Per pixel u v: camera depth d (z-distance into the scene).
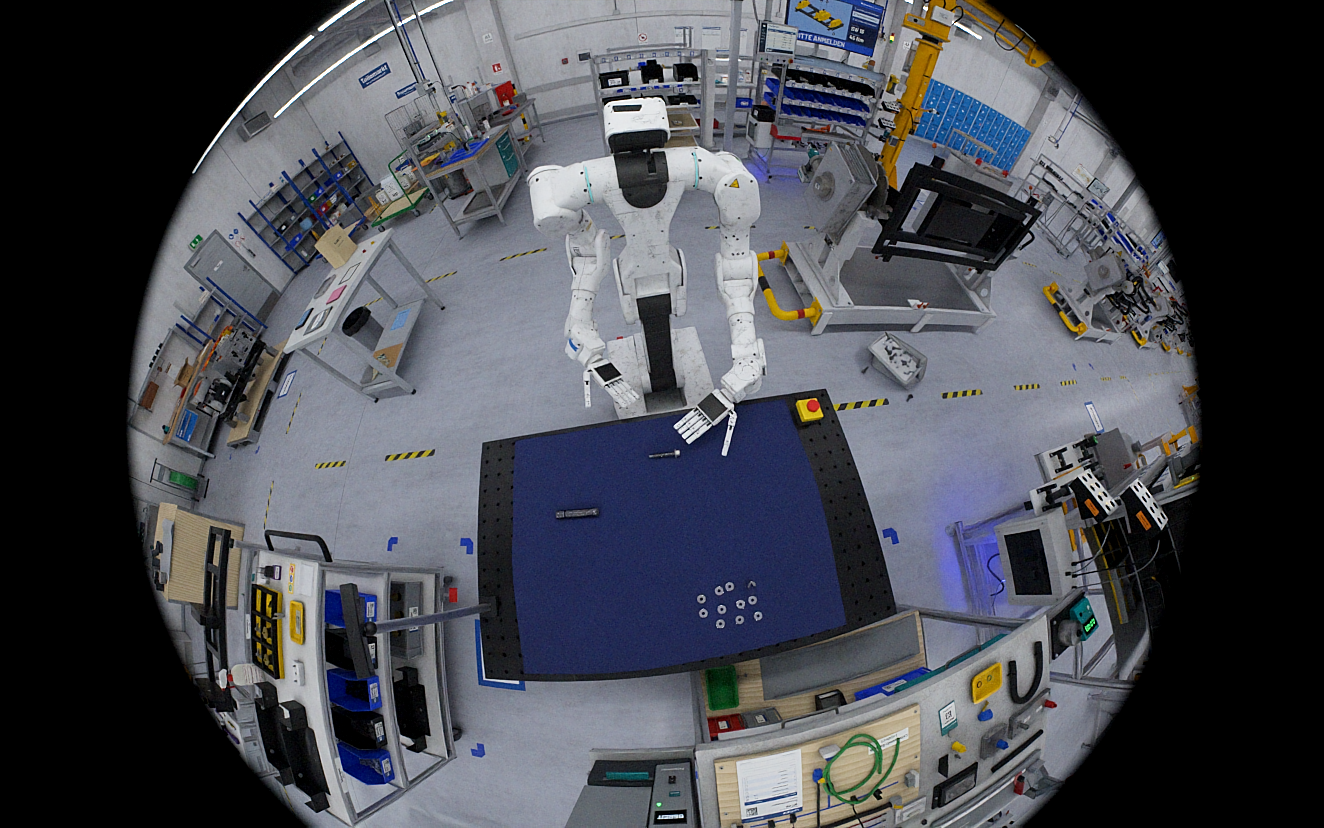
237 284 2.419
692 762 0.578
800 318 1.893
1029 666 0.428
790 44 1.521
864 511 0.800
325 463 1.827
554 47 3.549
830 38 1.515
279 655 0.495
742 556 0.771
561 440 0.937
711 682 1.048
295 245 3.320
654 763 0.563
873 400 1.798
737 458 0.884
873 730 0.452
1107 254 1.221
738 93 4.844
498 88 3.885
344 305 1.308
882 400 1.795
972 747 0.370
